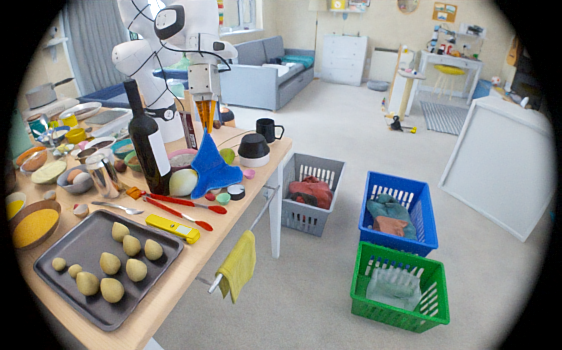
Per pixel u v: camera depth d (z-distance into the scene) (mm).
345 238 1525
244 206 678
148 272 488
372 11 4073
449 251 1422
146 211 642
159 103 892
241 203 673
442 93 4357
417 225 1476
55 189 714
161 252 513
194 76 593
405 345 999
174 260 518
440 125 3049
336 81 4649
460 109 3631
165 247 544
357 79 4455
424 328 985
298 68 3859
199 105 622
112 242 549
